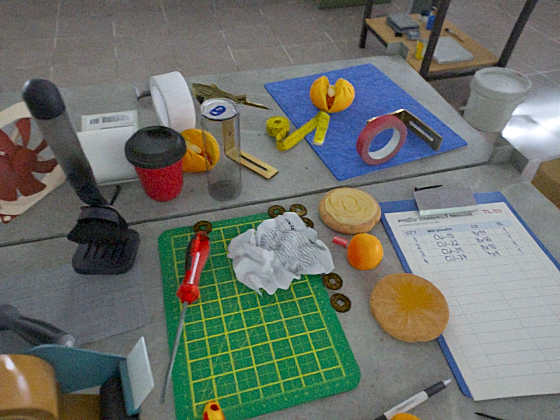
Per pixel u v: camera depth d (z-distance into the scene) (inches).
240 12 153.50
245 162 31.16
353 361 20.96
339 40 140.20
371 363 21.04
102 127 33.74
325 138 33.55
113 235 22.50
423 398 19.66
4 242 25.70
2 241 25.71
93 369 18.18
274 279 23.96
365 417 19.31
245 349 21.22
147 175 26.16
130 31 139.77
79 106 35.82
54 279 23.82
